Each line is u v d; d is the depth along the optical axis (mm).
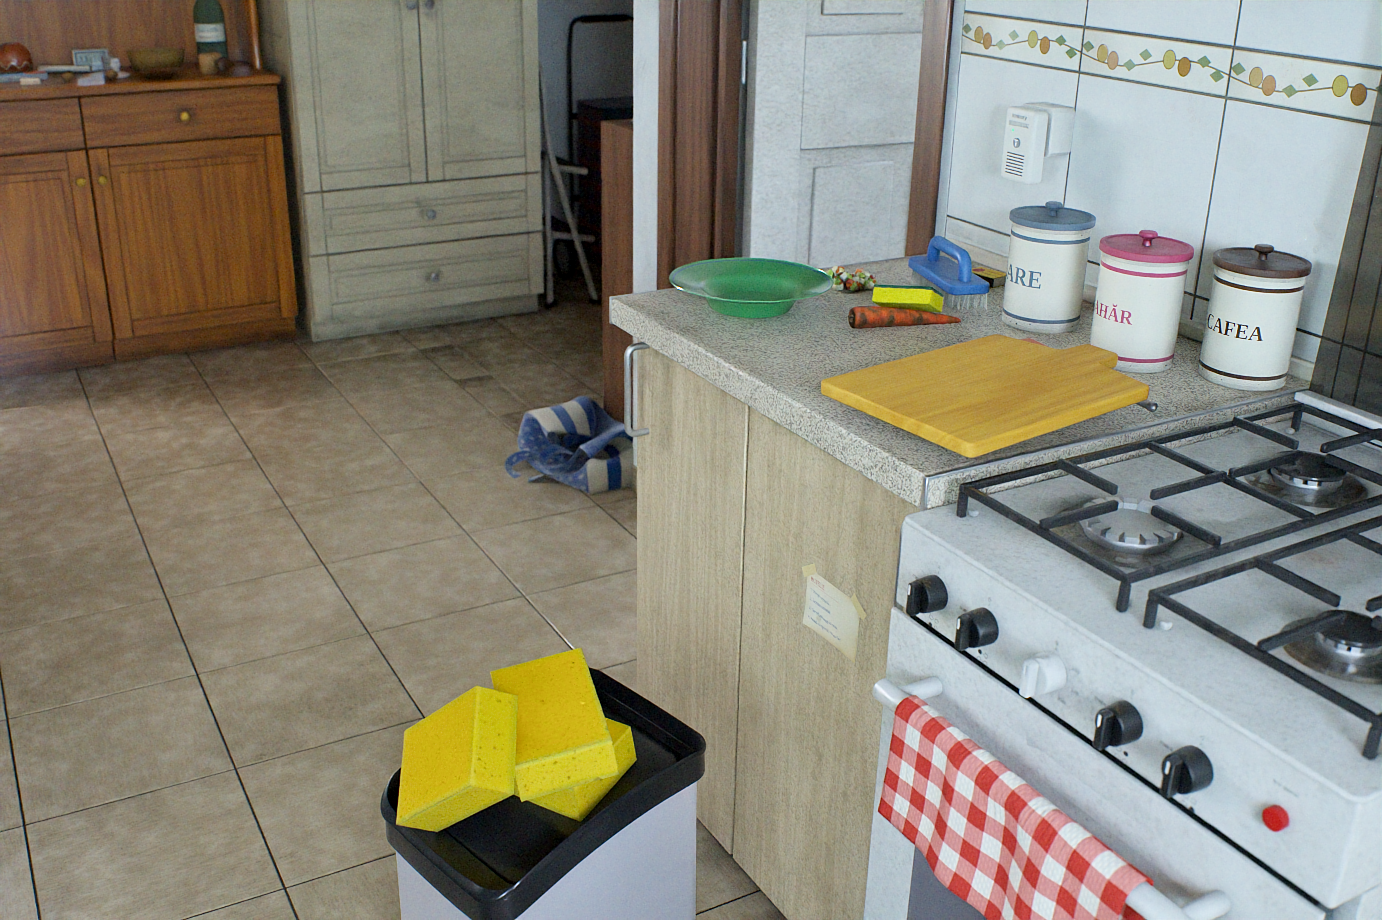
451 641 2644
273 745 2310
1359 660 1032
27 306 3901
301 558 2957
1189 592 1140
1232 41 1587
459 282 4472
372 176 4194
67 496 3232
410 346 4332
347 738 2338
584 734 1443
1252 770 952
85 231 3906
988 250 2028
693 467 1798
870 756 1540
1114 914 1003
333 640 2638
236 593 2805
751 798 1823
